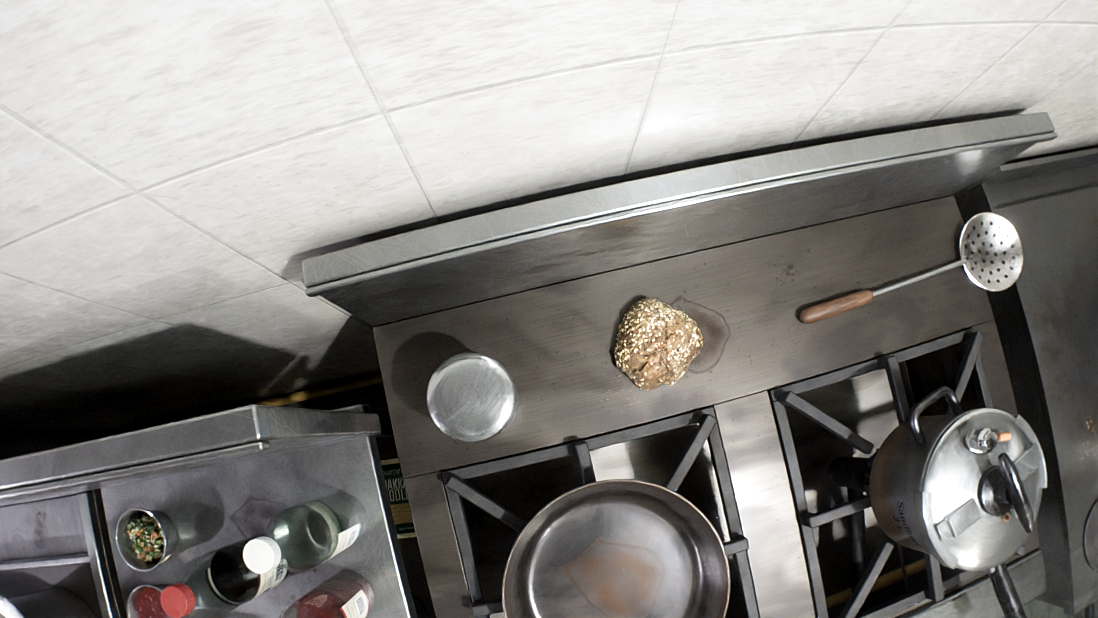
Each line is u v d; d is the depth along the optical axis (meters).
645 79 0.417
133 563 0.699
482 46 0.339
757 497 0.736
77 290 0.519
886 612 0.691
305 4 0.264
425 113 0.400
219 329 0.798
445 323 0.792
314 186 0.464
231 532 0.741
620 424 0.760
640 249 0.717
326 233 0.566
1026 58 0.455
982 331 0.756
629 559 0.696
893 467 0.643
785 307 0.777
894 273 0.778
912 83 0.490
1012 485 0.499
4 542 0.852
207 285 0.615
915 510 0.569
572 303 0.790
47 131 0.283
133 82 0.275
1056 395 0.794
